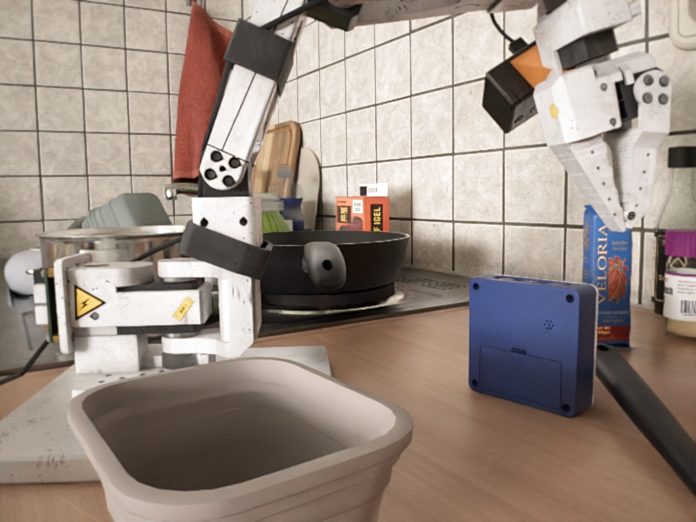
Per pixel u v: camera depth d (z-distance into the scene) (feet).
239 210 0.984
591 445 0.914
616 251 1.424
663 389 1.162
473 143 2.663
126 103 4.432
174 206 4.704
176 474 0.718
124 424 0.689
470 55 2.634
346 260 1.928
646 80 1.033
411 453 0.906
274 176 4.231
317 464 0.474
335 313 1.925
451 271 2.844
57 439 0.862
